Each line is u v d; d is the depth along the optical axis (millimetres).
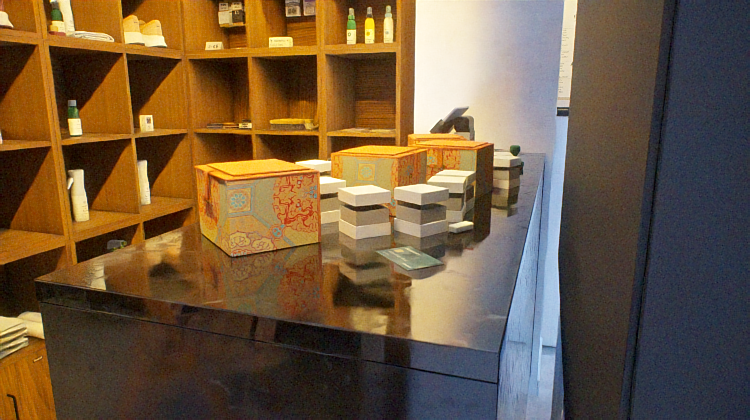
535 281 1795
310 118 2574
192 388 540
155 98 2437
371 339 454
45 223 1857
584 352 574
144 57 2266
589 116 734
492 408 428
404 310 501
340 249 702
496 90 1904
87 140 1903
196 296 538
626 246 342
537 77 1847
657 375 310
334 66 2223
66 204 1836
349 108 2415
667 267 296
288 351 488
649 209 298
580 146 888
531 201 1019
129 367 566
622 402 326
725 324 292
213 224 721
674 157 284
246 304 517
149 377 559
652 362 309
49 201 1828
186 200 2454
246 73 2646
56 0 1942
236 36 2622
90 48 1886
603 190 498
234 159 2752
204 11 2441
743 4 260
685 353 302
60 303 583
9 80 1775
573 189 1011
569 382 767
